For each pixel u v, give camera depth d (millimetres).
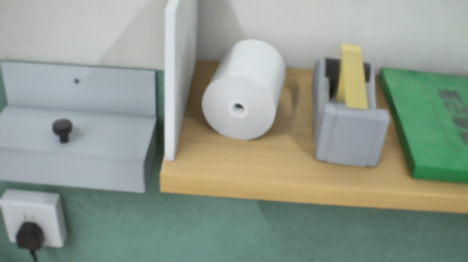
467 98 561
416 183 455
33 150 591
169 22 384
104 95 651
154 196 750
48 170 611
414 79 588
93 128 634
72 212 775
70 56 627
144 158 593
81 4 589
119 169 606
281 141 494
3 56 629
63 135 590
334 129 449
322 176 455
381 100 574
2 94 661
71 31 608
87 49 621
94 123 643
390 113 550
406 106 535
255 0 581
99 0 586
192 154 467
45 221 744
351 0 577
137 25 602
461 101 554
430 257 806
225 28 601
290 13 588
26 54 627
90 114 659
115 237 801
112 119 653
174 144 449
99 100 655
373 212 754
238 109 486
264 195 449
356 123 443
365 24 592
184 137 488
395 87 568
